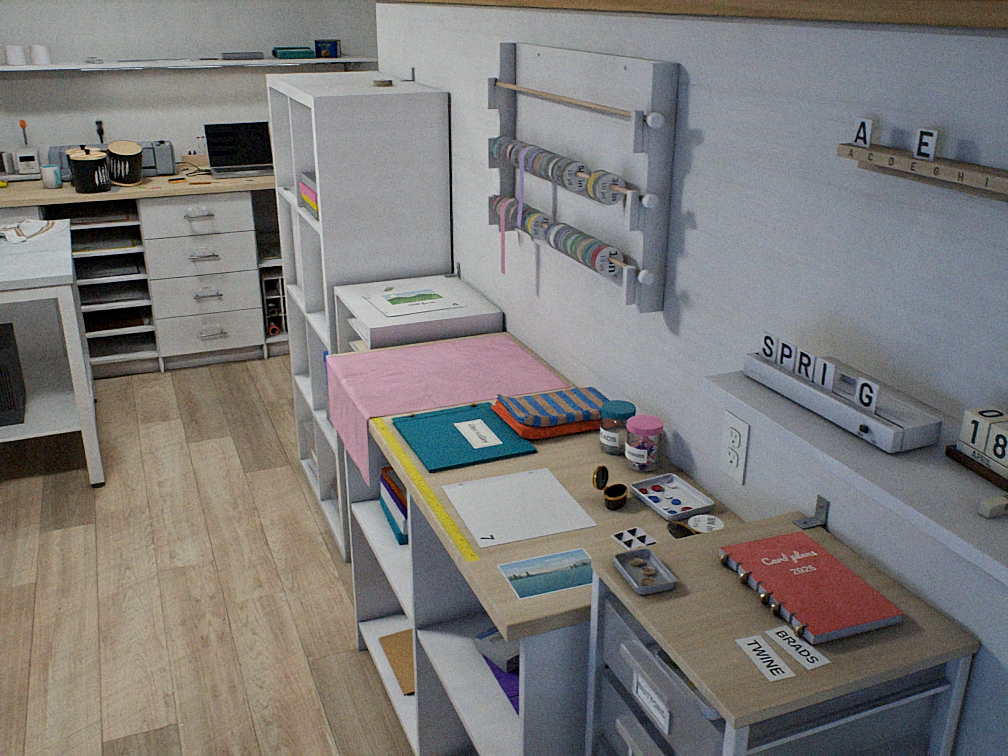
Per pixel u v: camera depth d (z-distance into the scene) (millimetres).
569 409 2052
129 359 4658
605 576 1355
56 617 2909
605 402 1930
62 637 2820
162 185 4510
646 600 1296
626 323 1988
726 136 1580
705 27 1592
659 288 1821
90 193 4322
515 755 1738
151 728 2474
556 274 2275
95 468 3629
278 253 4890
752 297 1576
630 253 1904
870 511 1386
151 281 4553
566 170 1956
